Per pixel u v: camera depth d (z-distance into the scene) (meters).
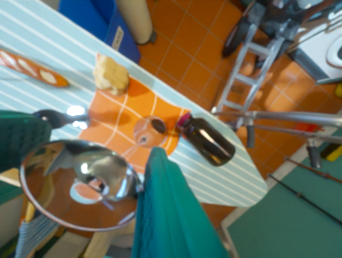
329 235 0.826
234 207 1.580
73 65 0.224
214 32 0.902
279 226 1.092
